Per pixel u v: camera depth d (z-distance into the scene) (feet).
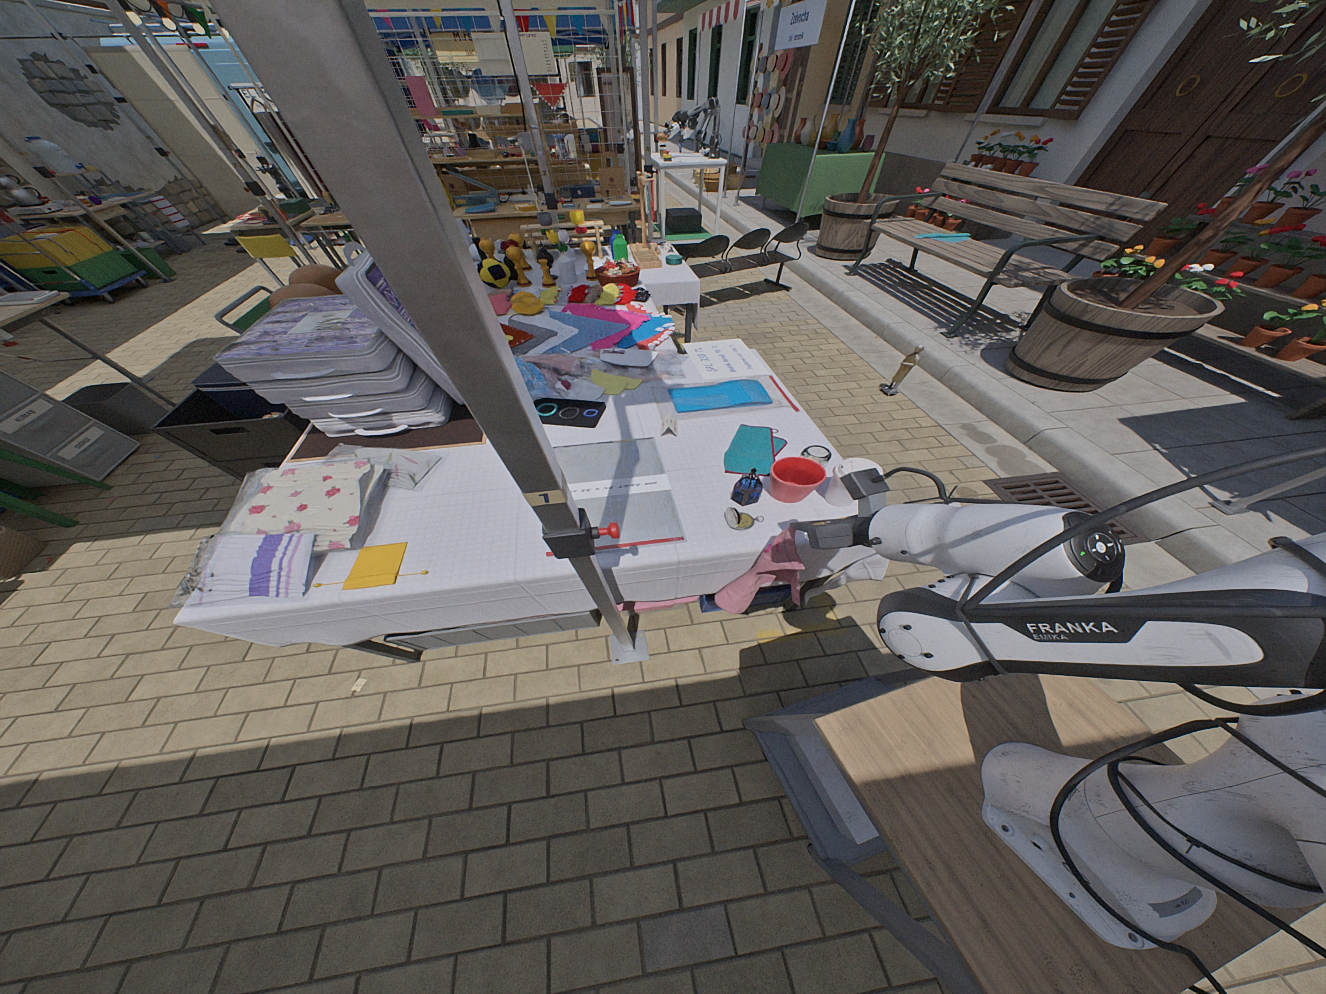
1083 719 1.888
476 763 3.652
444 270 0.670
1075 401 6.880
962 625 0.999
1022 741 1.830
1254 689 3.967
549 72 9.011
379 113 0.498
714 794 3.459
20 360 9.464
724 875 3.106
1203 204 7.501
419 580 2.426
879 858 3.157
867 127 17.111
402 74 17.770
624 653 4.312
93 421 6.429
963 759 1.786
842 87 18.083
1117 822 1.251
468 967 2.804
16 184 11.903
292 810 3.435
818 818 2.991
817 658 4.257
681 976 2.759
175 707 4.032
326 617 2.548
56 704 4.073
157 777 3.619
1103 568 0.979
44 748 3.798
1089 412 6.650
